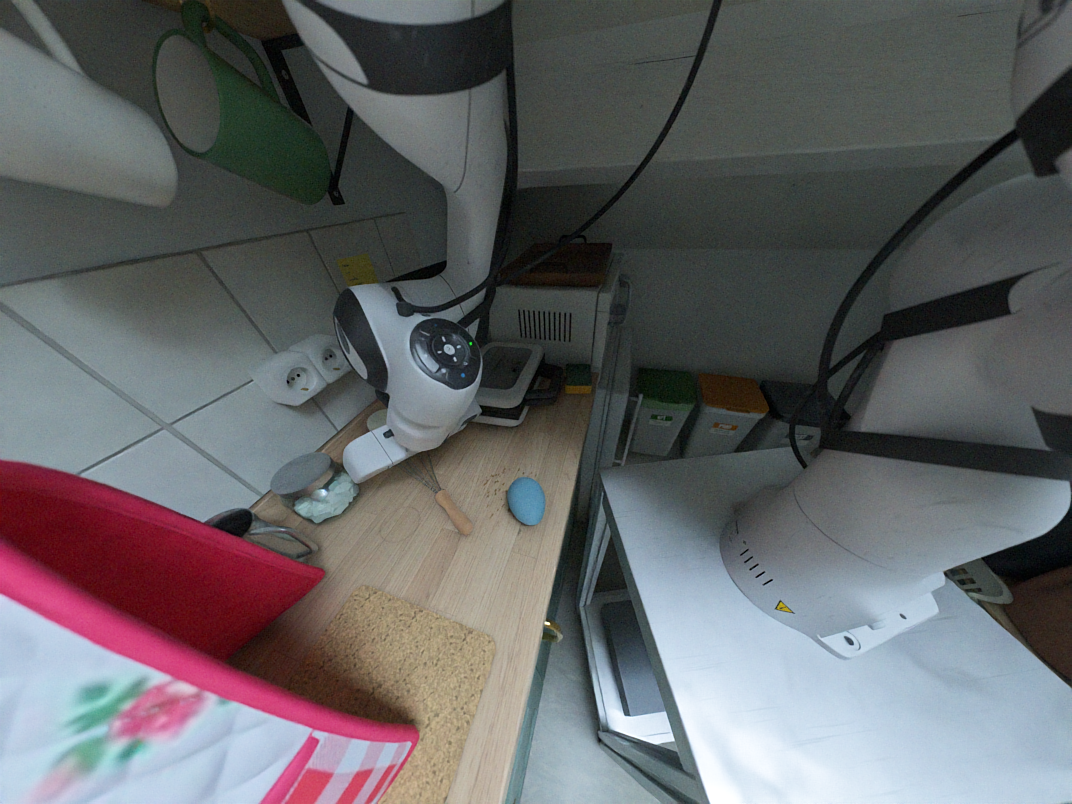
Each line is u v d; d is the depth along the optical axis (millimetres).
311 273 441
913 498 188
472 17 126
